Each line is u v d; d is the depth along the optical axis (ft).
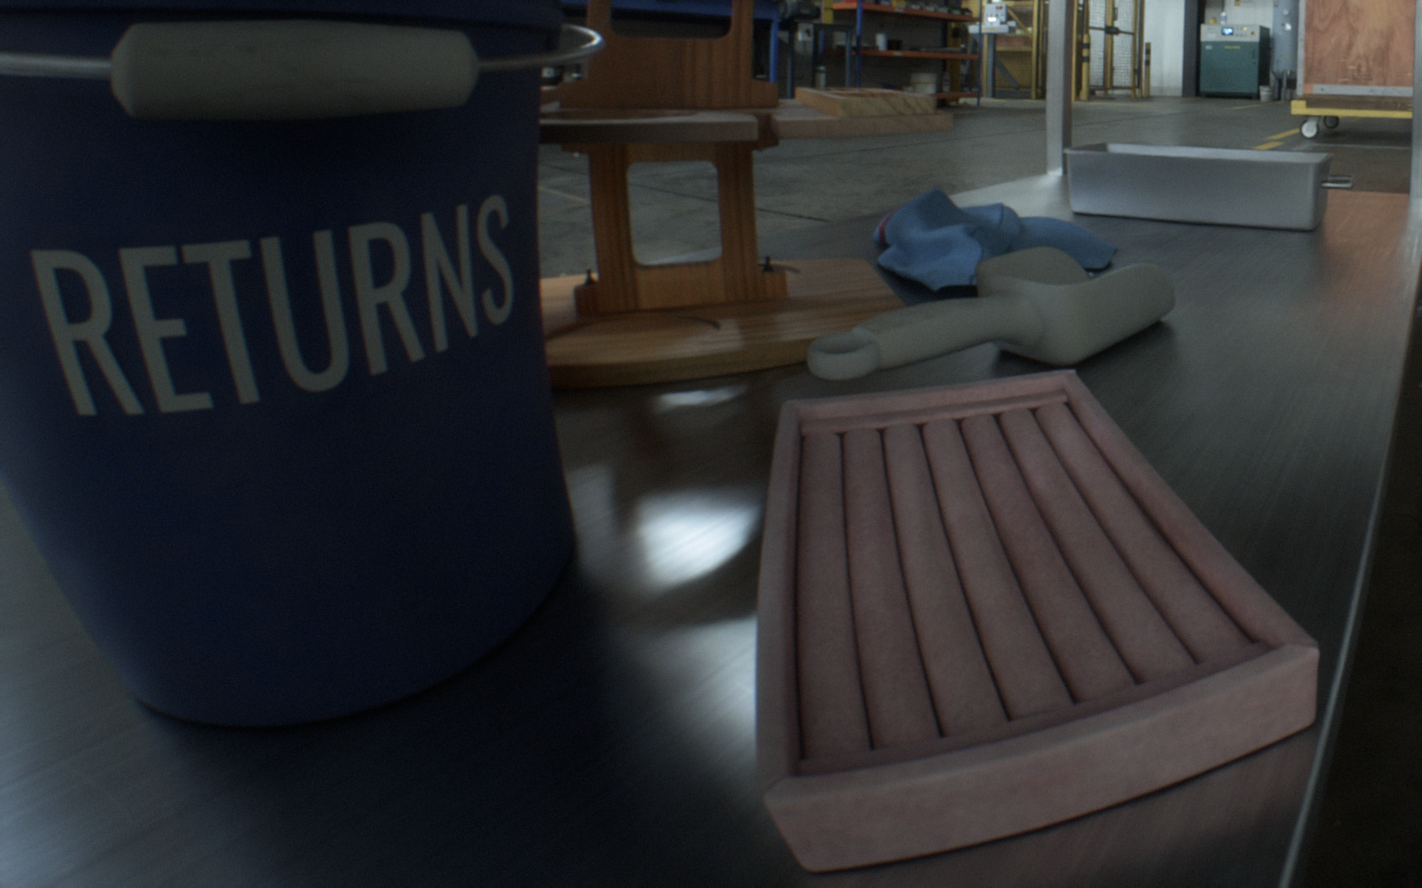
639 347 1.078
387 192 0.322
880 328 1.053
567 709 0.327
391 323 0.314
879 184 7.171
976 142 12.037
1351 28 14.539
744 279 1.424
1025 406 1.062
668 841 0.257
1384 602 1.539
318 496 0.200
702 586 0.579
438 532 0.316
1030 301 1.365
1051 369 1.388
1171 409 1.251
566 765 0.269
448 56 0.336
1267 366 1.480
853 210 5.747
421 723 0.202
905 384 1.234
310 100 0.214
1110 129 16.011
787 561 0.571
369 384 0.279
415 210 0.355
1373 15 14.463
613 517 0.634
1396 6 14.384
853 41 19.883
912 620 0.600
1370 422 1.228
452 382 0.379
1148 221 2.951
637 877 0.209
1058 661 0.551
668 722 0.377
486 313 0.445
